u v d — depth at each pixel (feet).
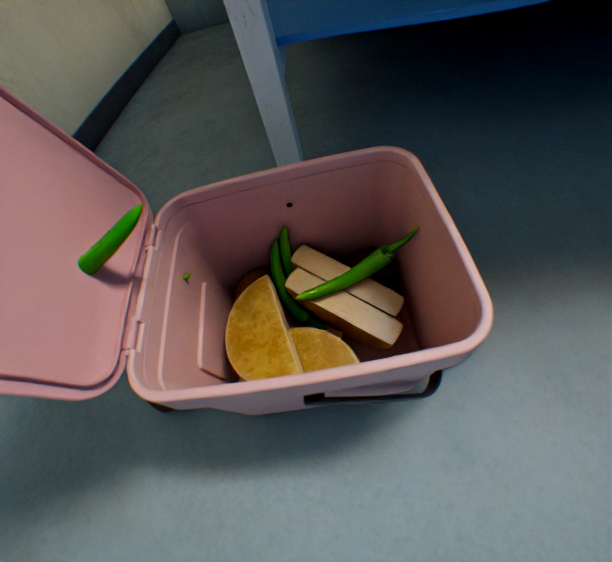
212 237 1.095
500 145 1.645
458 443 0.929
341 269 1.110
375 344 1.045
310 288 1.086
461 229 1.383
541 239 1.267
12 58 1.940
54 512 1.032
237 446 1.064
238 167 1.960
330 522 0.879
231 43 3.576
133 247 0.788
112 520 0.984
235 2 0.972
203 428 1.121
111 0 2.955
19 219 0.535
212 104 2.596
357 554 0.818
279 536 0.880
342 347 1.008
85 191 0.700
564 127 1.636
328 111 2.141
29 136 0.602
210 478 1.015
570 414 0.894
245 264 1.267
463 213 1.430
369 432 1.011
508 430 0.914
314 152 1.892
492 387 0.999
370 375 0.551
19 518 1.044
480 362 1.055
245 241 1.140
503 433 0.912
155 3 3.791
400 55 2.508
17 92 1.954
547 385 0.957
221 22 4.318
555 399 0.928
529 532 0.765
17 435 1.235
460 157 1.644
